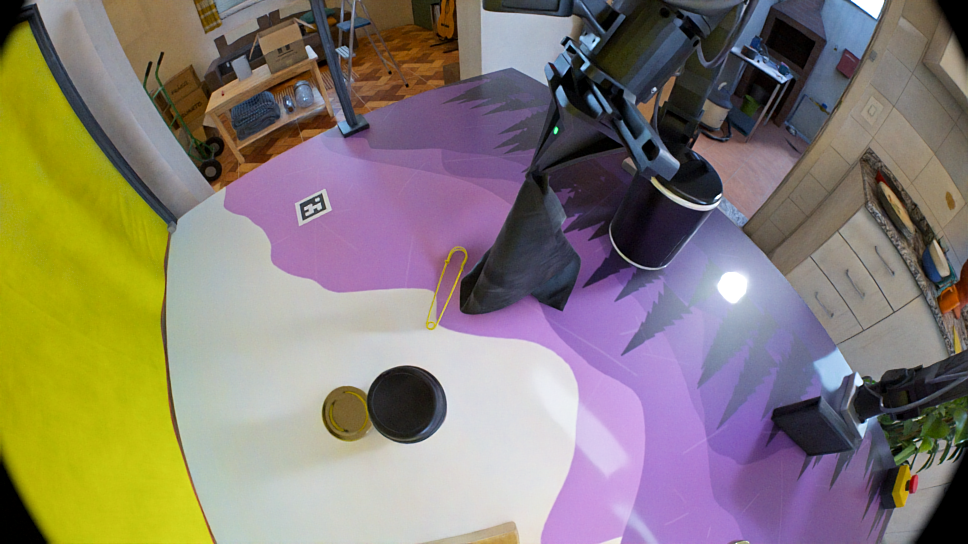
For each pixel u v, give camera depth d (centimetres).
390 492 24.8
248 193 49.7
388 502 24.2
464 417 29.7
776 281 37.2
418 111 61.7
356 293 37.9
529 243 27.9
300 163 53.6
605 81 15.6
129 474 12.4
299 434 27.6
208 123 189.9
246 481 23.2
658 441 26.8
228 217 46.4
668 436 27.0
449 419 29.6
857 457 16.8
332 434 27.1
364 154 53.7
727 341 32.6
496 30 82.3
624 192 47.5
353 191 48.2
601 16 13.1
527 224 26.6
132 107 35.3
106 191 26.1
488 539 20.2
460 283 38.7
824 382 26.3
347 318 36.0
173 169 52.9
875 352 48.8
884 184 45.0
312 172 51.7
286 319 35.6
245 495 22.1
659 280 38.3
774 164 189.9
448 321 35.9
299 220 45.1
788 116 244.3
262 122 185.1
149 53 165.3
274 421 28.1
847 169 71.8
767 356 30.6
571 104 15.1
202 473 22.4
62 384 9.2
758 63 159.6
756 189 168.8
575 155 21.1
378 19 336.0
